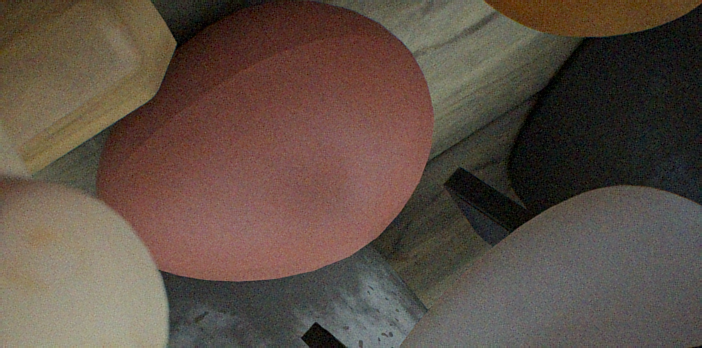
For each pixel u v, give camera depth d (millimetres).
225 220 172
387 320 266
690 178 298
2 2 130
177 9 184
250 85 166
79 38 131
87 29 130
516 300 115
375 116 171
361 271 278
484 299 118
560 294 113
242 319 241
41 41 130
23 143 136
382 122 172
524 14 164
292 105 166
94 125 141
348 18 178
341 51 170
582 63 319
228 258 180
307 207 172
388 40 180
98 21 130
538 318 112
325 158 168
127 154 175
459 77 288
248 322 241
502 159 380
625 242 115
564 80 327
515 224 139
